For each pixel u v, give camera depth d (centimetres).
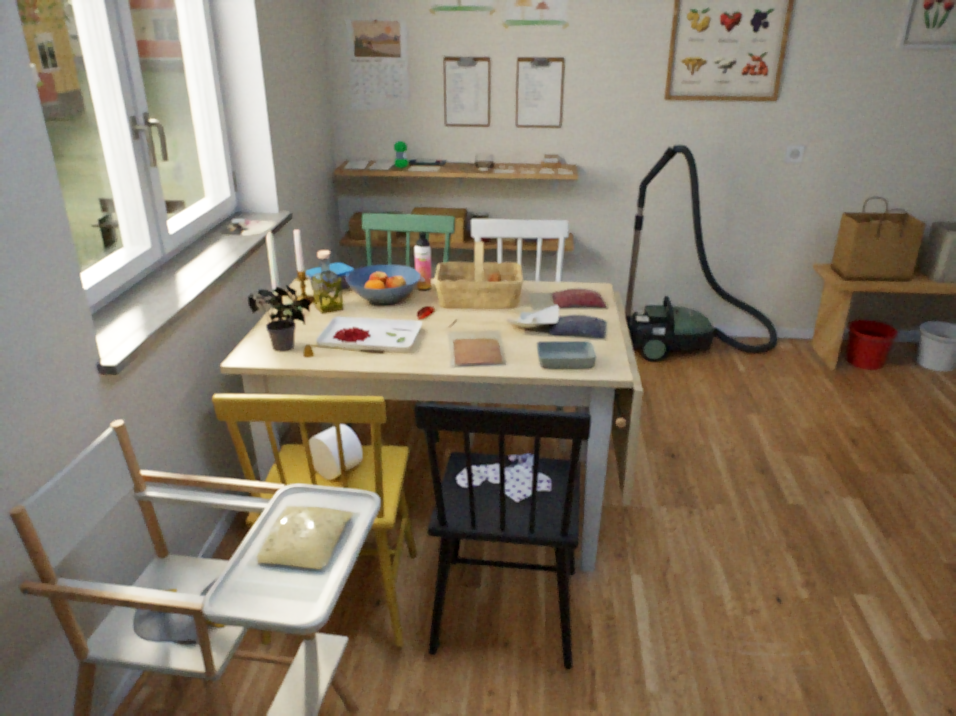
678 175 389.8
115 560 200.2
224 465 269.5
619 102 376.6
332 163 396.0
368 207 409.6
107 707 197.3
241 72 292.6
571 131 384.3
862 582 248.1
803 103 370.3
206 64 283.4
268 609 134.3
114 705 199.9
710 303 418.5
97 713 194.2
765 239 400.7
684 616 234.5
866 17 352.1
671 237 404.1
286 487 165.6
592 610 236.7
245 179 310.9
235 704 205.3
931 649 222.8
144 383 212.0
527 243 389.2
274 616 132.8
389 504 210.4
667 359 398.1
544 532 199.6
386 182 402.9
